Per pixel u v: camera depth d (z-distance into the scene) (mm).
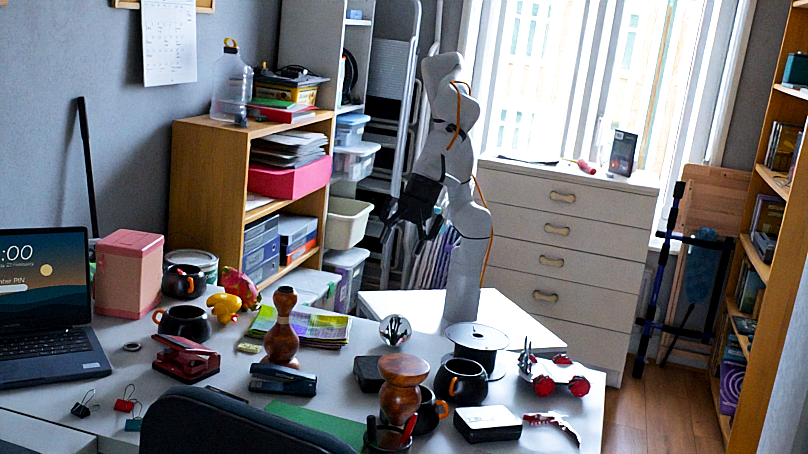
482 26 4013
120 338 1738
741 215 3594
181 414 1135
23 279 1678
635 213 3290
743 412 2905
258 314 1918
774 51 3443
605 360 3458
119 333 1762
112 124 2354
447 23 3810
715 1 3551
